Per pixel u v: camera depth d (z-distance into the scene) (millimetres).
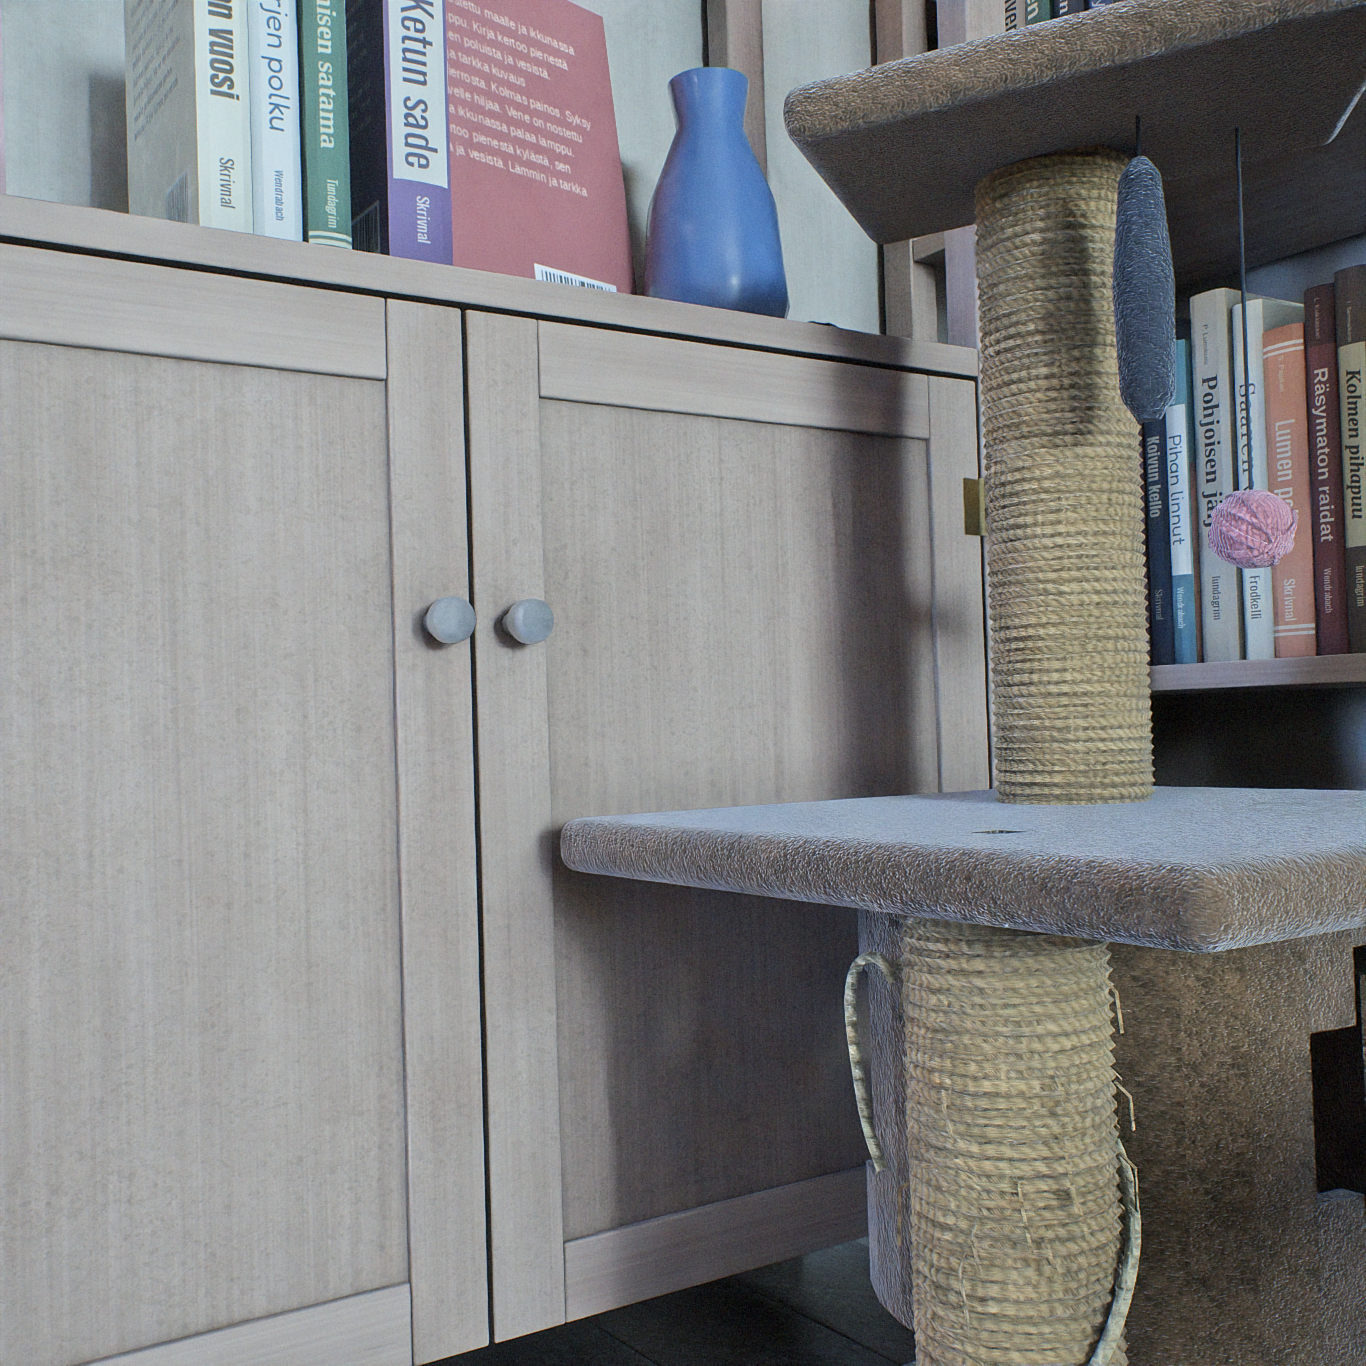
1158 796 859
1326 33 685
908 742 1013
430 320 822
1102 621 807
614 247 1146
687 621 916
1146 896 491
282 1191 763
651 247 1129
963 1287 590
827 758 973
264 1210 758
